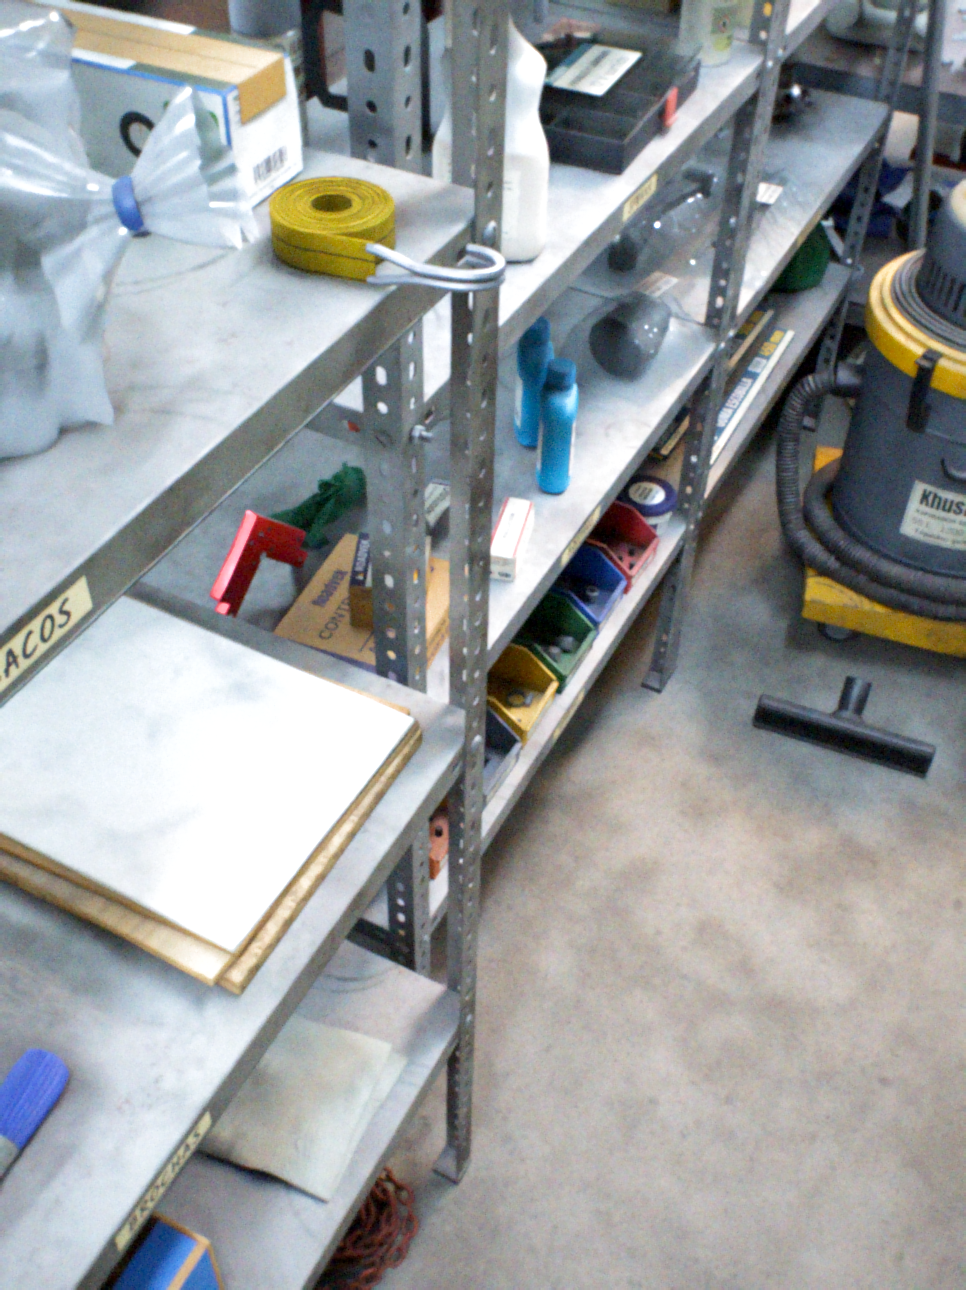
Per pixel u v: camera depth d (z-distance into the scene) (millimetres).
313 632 1361
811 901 2044
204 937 937
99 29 790
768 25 1593
